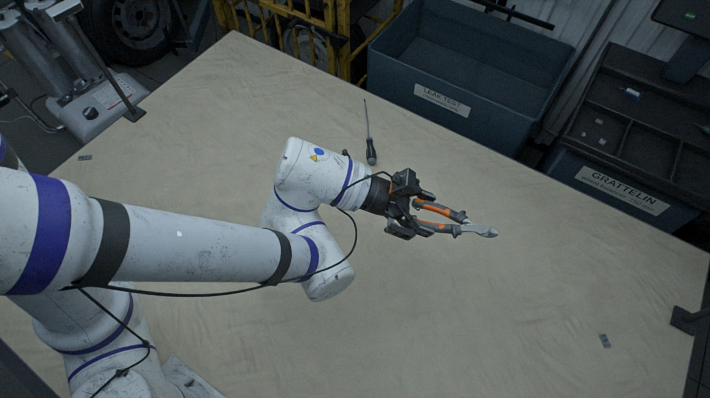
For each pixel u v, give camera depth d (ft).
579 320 3.441
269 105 4.721
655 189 4.249
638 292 3.574
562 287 3.595
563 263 3.715
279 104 4.731
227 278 1.772
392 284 3.597
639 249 3.795
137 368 2.412
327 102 4.754
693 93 4.651
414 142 4.449
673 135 4.308
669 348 3.321
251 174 4.206
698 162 4.234
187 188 4.108
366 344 3.326
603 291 3.577
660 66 4.890
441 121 5.808
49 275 1.108
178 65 8.895
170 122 4.572
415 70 5.363
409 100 5.858
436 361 3.260
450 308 3.489
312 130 4.526
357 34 6.877
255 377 3.185
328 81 4.939
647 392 3.144
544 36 5.750
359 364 3.244
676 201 4.209
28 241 1.034
